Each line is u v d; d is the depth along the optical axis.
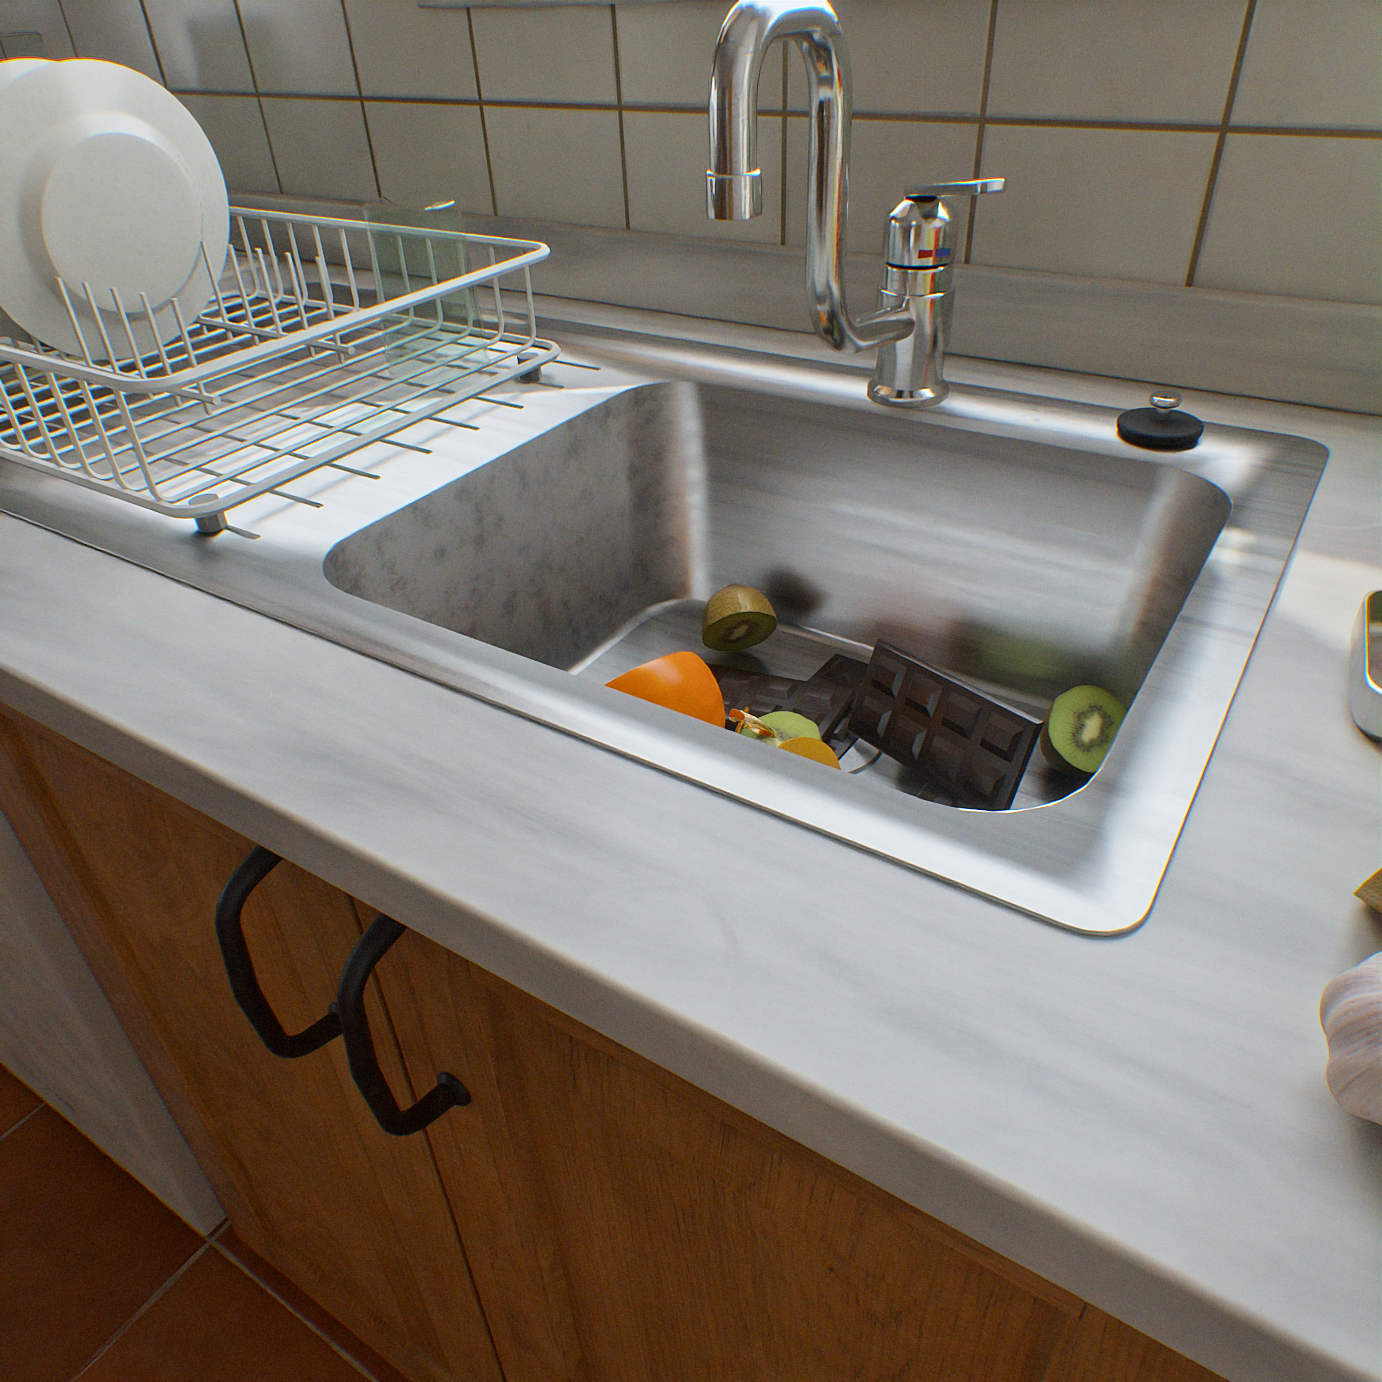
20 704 0.487
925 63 0.703
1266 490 0.562
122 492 0.567
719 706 0.612
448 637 0.474
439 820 0.377
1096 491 0.623
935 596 0.717
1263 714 0.407
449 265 0.997
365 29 0.940
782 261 0.807
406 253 1.020
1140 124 0.653
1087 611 0.661
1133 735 0.397
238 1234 1.059
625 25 0.805
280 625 0.494
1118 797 0.369
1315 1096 0.275
